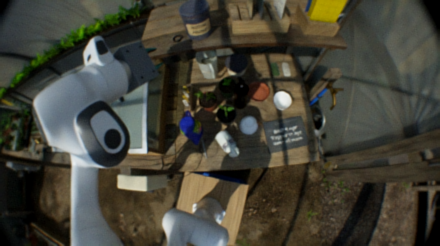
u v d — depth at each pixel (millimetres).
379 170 634
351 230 1092
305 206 1266
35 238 1078
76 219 194
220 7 497
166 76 886
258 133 776
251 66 890
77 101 179
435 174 248
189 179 890
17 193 1412
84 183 247
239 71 802
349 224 1118
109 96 239
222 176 1325
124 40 1083
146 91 653
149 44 480
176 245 398
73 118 174
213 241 447
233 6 418
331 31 386
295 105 793
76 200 220
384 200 1092
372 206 1116
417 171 357
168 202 1435
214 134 801
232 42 437
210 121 822
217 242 447
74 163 243
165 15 521
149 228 1366
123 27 641
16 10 259
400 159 1177
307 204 1268
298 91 813
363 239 1016
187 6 373
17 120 1126
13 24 476
